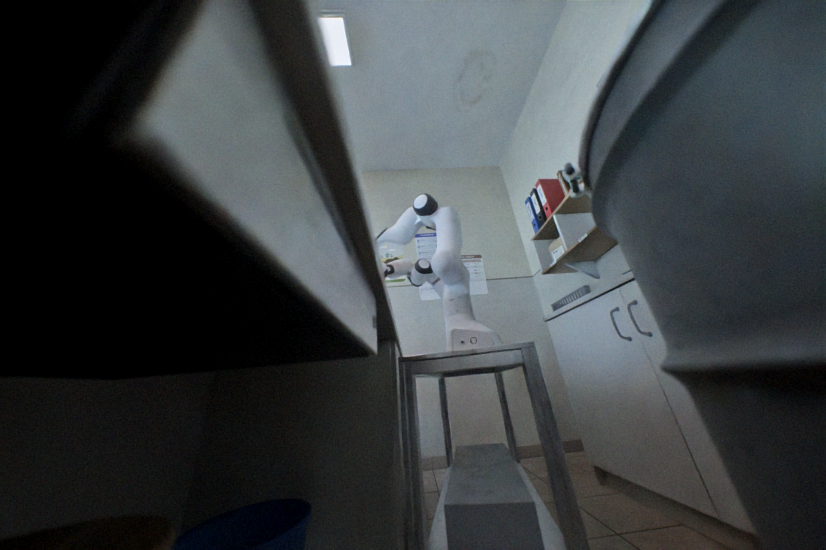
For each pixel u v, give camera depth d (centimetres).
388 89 212.0
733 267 19.0
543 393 62.7
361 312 31.7
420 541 56.5
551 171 200.8
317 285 16.3
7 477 40.4
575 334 135.8
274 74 12.3
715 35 18.1
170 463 67.4
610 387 114.5
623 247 34.8
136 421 59.9
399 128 244.8
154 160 6.2
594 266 160.9
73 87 6.0
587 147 35.8
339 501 72.6
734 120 18.0
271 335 23.2
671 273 24.9
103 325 16.4
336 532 69.8
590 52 154.0
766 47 16.3
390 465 76.4
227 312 16.3
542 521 74.7
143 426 61.3
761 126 16.7
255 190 9.9
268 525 65.7
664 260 25.5
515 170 261.2
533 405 64.2
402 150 267.9
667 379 88.8
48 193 6.6
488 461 100.7
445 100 224.5
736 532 76.3
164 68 6.6
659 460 93.8
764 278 17.3
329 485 74.0
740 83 17.5
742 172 17.8
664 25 22.1
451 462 135.9
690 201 21.5
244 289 13.2
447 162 287.9
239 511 65.2
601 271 157.2
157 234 8.5
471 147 272.4
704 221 20.6
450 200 275.3
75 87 6.0
